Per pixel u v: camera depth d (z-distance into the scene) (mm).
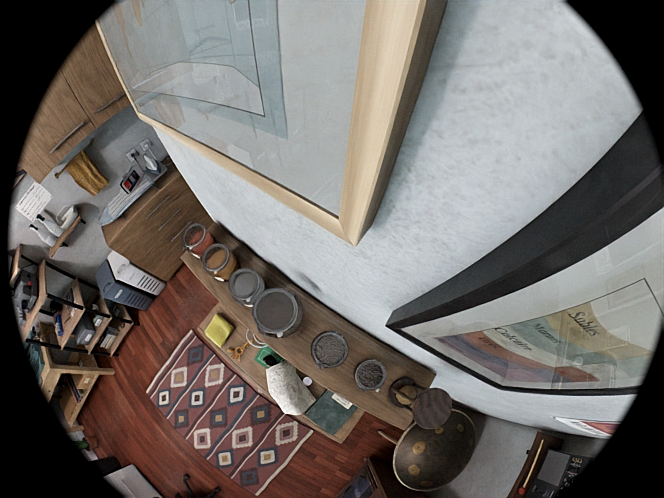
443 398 266
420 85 55
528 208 62
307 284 433
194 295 1599
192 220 1546
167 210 1254
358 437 1160
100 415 741
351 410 677
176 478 694
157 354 1265
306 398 690
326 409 673
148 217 1116
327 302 460
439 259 124
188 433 974
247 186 219
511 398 277
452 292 113
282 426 1159
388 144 63
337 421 649
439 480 527
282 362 716
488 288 79
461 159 69
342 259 216
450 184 81
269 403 1242
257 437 1081
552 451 262
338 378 409
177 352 1314
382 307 262
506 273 68
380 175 78
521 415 377
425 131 70
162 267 1433
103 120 551
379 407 378
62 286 719
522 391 152
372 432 1185
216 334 777
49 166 349
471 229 91
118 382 1008
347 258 207
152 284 1419
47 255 555
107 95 490
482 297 87
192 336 1411
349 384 404
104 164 831
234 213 357
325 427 632
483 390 338
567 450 240
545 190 52
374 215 125
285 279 518
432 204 96
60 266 684
